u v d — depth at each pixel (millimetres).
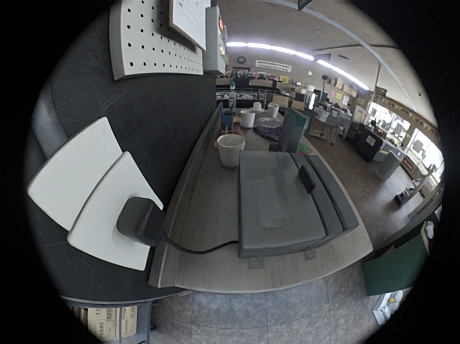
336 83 4525
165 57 110
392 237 578
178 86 212
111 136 54
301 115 207
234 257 197
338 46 1297
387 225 801
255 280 163
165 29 74
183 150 292
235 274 173
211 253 201
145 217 66
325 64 3280
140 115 122
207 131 451
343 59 1912
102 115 63
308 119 4130
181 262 183
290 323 416
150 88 126
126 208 66
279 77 5382
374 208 1086
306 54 3118
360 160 2112
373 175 1685
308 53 2913
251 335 379
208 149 461
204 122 486
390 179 1577
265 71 5210
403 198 867
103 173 50
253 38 2635
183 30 87
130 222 59
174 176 247
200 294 652
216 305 591
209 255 198
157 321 383
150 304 396
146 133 143
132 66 64
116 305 173
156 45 80
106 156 52
